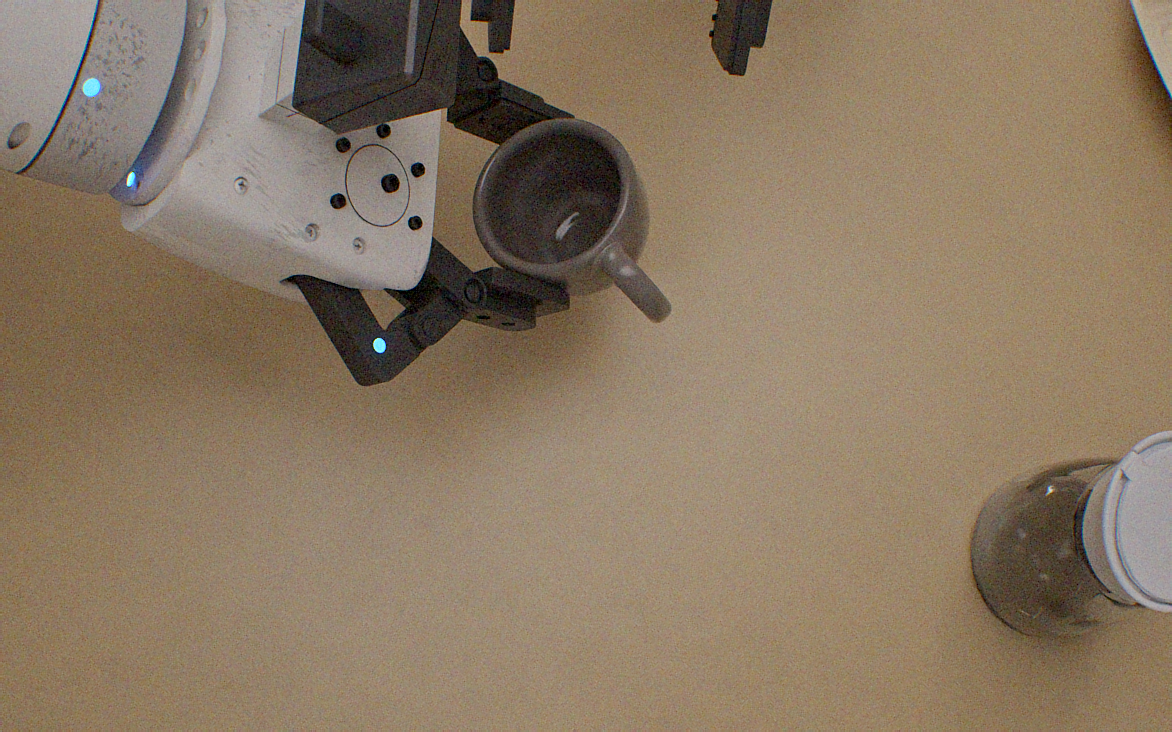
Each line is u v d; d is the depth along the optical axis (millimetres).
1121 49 604
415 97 330
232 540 536
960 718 530
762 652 534
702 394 557
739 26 417
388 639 529
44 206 565
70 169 336
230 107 357
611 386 556
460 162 575
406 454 546
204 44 347
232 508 538
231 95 357
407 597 534
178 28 332
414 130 411
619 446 551
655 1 597
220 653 525
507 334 559
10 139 319
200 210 356
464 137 578
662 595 538
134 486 539
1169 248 581
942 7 603
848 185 580
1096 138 592
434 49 329
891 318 567
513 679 528
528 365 557
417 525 540
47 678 519
